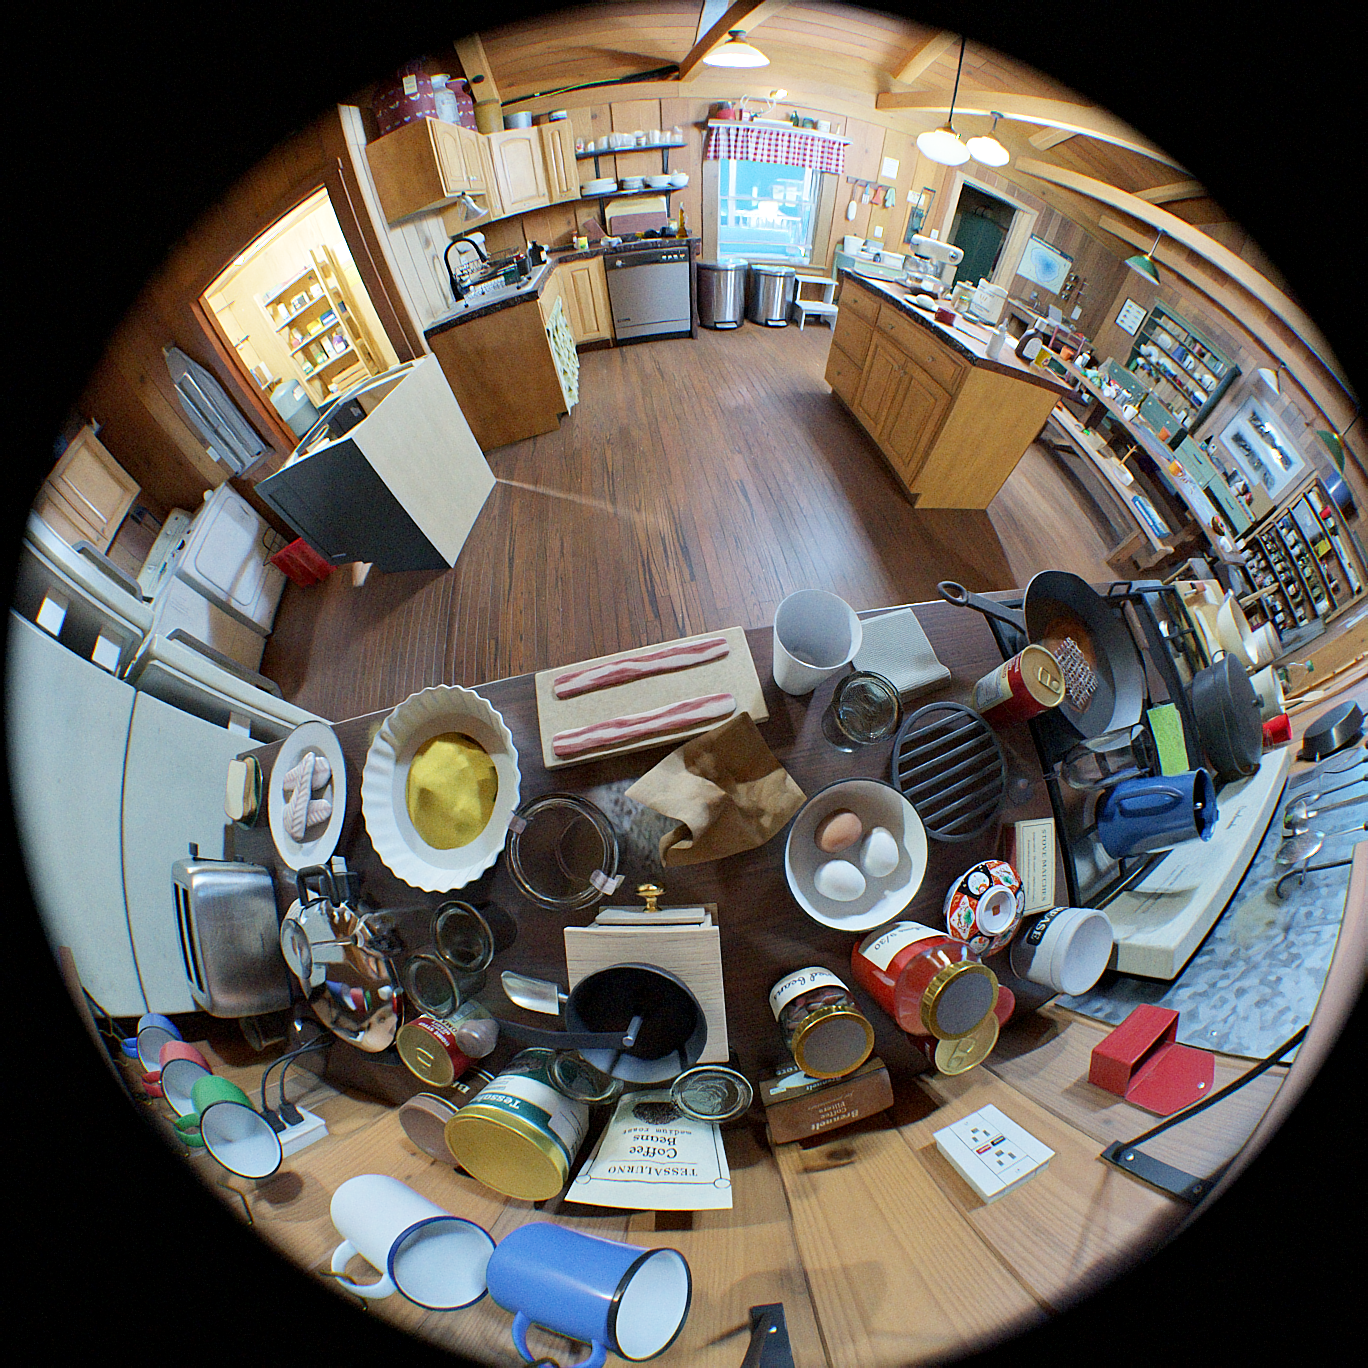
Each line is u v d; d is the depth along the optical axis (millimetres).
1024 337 890
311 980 255
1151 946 230
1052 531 1835
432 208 639
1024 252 1496
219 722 495
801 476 1849
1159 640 544
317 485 995
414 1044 244
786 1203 170
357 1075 273
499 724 429
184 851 260
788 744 469
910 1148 203
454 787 421
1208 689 445
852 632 403
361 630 1563
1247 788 319
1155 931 246
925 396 1288
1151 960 223
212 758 394
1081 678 492
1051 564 1738
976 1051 251
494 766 448
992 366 941
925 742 470
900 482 1844
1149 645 539
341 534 1322
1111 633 502
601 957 281
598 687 472
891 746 469
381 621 1576
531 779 452
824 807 428
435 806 405
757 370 2262
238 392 616
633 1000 258
